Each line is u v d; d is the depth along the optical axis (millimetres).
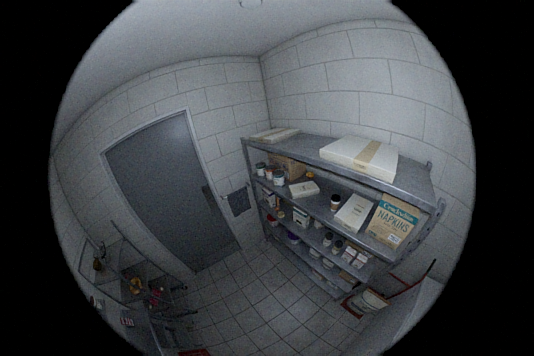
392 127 461
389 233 388
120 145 639
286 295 1149
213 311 980
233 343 569
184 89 789
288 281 1320
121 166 688
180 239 1238
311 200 866
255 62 1026
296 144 818
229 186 1342
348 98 623
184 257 1325
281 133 988
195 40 459
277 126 1318
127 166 730
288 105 1068
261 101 1233
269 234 2065
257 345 554
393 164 340
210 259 1595
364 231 539
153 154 870
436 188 258
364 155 442
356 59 427
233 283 1379
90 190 421
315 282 1133
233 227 1554
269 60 947
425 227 178
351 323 530
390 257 341
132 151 733
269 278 1405
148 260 843
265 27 485
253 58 993
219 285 1349
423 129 280
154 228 1014
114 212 639
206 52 678
